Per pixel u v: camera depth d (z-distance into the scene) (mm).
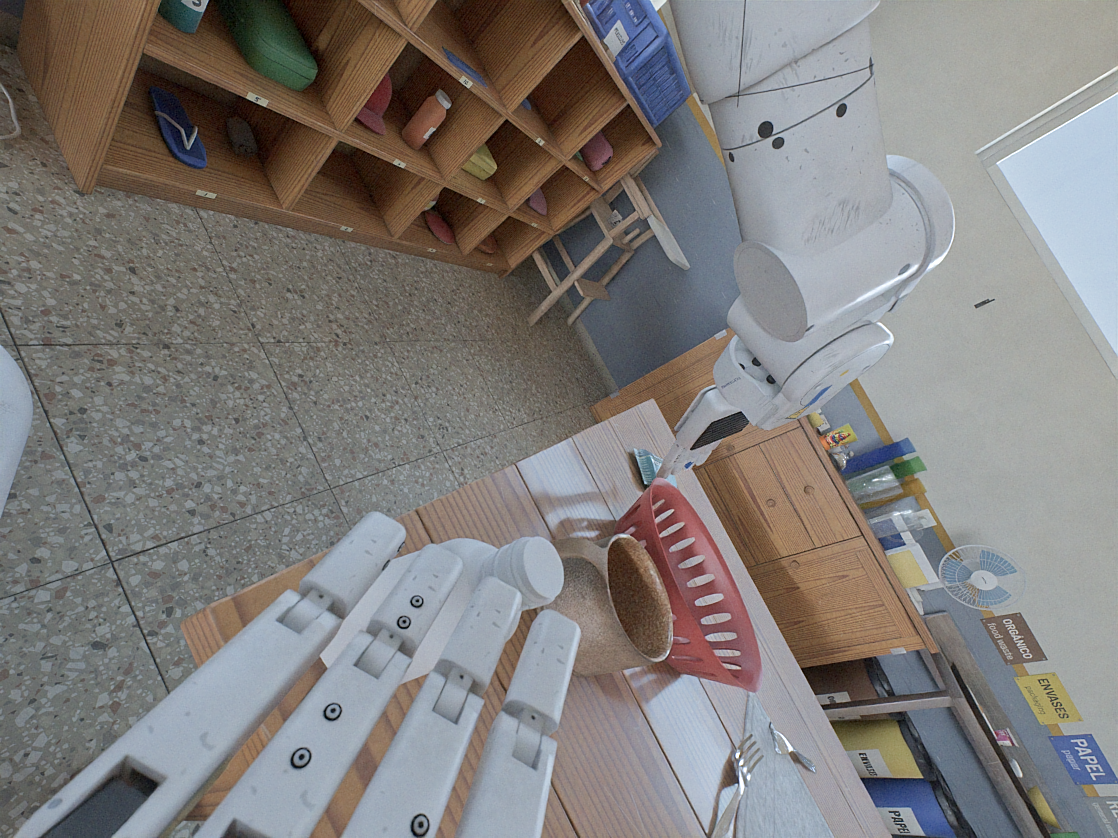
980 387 1962
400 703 232
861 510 2090
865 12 196
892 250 259
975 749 2154
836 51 206
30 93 935
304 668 99
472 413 1620
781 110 221
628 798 328
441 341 1667
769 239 268
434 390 1513
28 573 645
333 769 81
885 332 315
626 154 1894
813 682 2265
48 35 867
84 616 668
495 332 2014
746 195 262
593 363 2782
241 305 1097
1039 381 1871
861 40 208
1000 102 1780
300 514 982
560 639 125
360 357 1321
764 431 1990
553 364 2339
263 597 206
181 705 78
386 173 1526
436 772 88
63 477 717
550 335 2478
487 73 1289
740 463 2062
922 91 1879
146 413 843
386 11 888
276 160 1200
